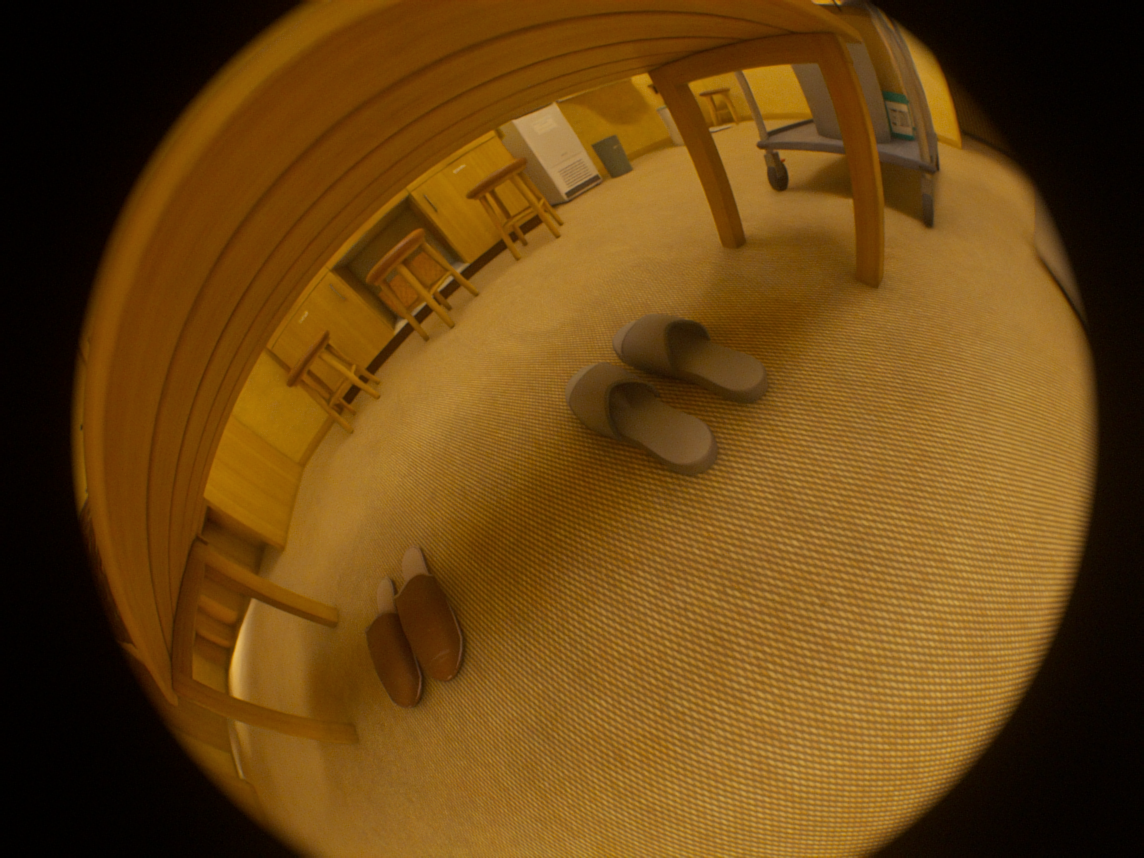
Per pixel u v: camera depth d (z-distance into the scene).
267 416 1.274
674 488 0.348
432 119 0.137
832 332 0.340
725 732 0.173
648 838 0.112
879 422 0.251
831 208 0.482
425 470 0.638
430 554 0.483
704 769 0.155
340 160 0.097
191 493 0.183
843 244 0.408
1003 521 0.098
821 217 0.481
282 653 0.589
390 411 0.992
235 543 1.191
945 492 0.169
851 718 0.118
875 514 0.212
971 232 0.207
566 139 1.369
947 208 0.268
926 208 0.261
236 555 1.144
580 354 0.585
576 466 0.438
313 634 0.542
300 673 0.480
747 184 0.736
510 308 0.919
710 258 0.571
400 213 1.411
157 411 0.058
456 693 0.308
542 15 0.054
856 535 0.215
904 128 0.219
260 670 0.640
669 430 0.365
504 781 0.205
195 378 0.100
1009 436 0.118
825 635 0.183
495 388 0.673
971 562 0.115
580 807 0.162
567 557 0.364
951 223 0.254
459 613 0.386
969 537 0.128
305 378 1.268
